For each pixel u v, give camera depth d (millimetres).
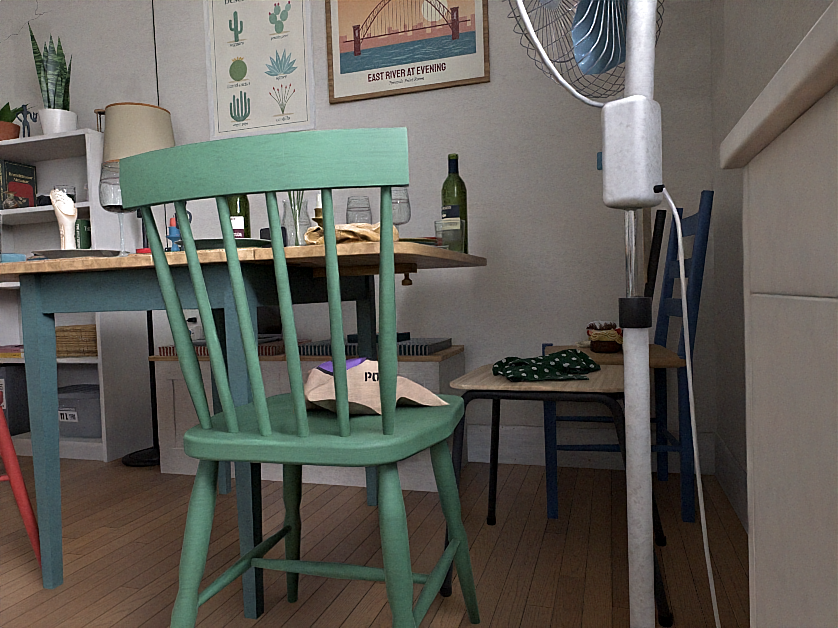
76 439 2577
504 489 1980
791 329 293
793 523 298
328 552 1545
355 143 757
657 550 1492
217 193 794
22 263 1312
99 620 1258
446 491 1138
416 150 2328
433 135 2304
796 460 290
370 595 1318
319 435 875
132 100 2719
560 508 1794
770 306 331
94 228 2454
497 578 1375
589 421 2068
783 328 307
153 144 2391
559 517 1725
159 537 1687
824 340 248
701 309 2049
